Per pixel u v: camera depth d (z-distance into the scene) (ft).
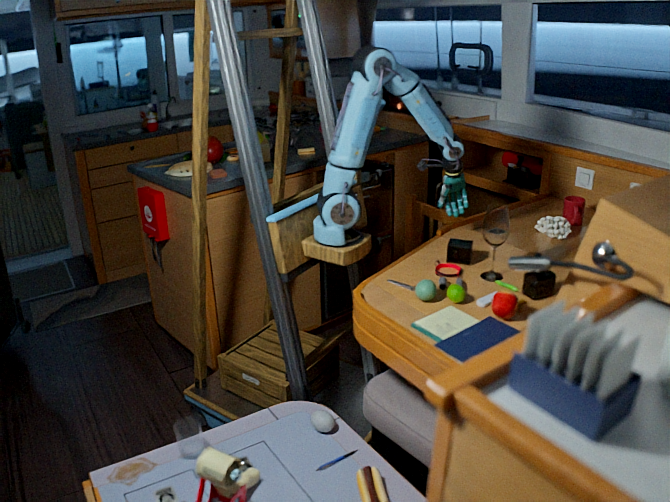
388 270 5.498
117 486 4.521
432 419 4.709
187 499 4.376
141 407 7.503
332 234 5.140
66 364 8.564
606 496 1.803
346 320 9.484
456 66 9.897
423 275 5.340
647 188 3.539
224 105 13.632
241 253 7.572
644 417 2.277
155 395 7.761
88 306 10.407
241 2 11.883
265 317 7.796
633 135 6.857
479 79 13.471
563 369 2.403
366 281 5.302
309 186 7.971
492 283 5.073
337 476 4.555
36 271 12.174
